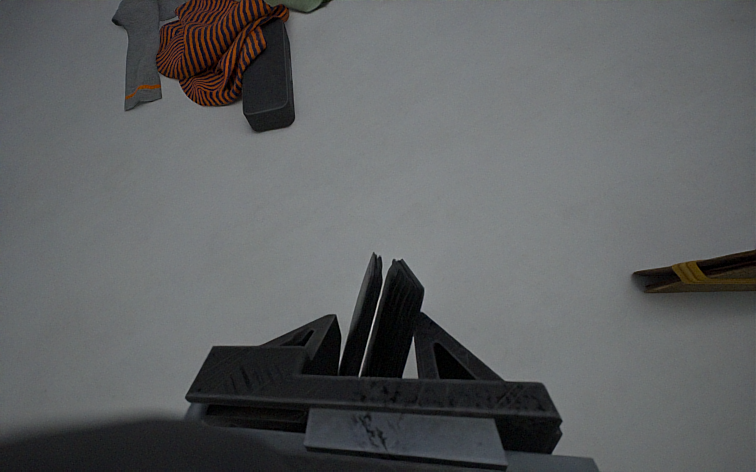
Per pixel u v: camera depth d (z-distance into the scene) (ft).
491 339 0.853
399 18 1.270
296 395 0.223
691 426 0.719
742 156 0.870
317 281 0.999
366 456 0.194
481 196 0.979
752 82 0.925
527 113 1.034
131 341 1.063
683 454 0.707
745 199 0.836
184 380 0.986
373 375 0.426
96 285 1.161
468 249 0.938
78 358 1.083
